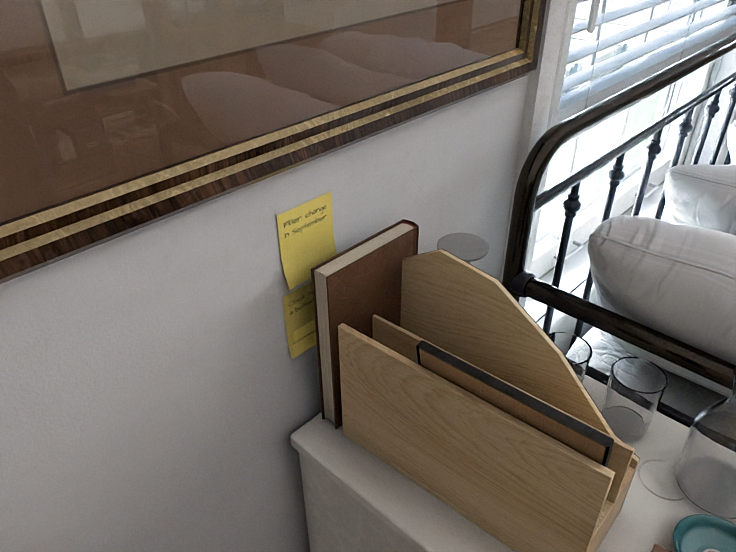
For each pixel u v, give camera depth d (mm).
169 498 661
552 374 619
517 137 906
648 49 1175
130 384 561
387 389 634
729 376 768
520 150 920
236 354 648
